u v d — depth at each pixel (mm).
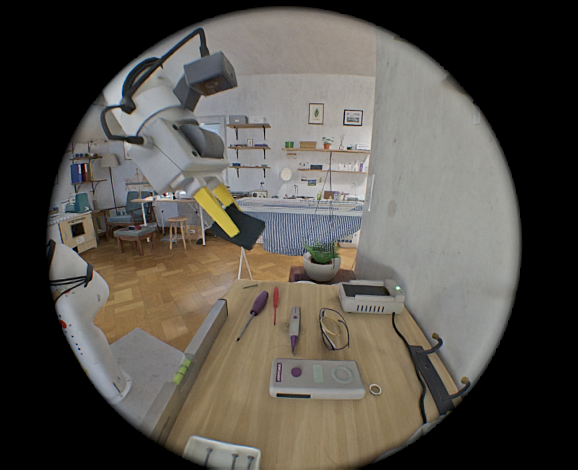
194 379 339
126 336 662
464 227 383
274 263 2713
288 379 330
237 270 2492
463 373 332
